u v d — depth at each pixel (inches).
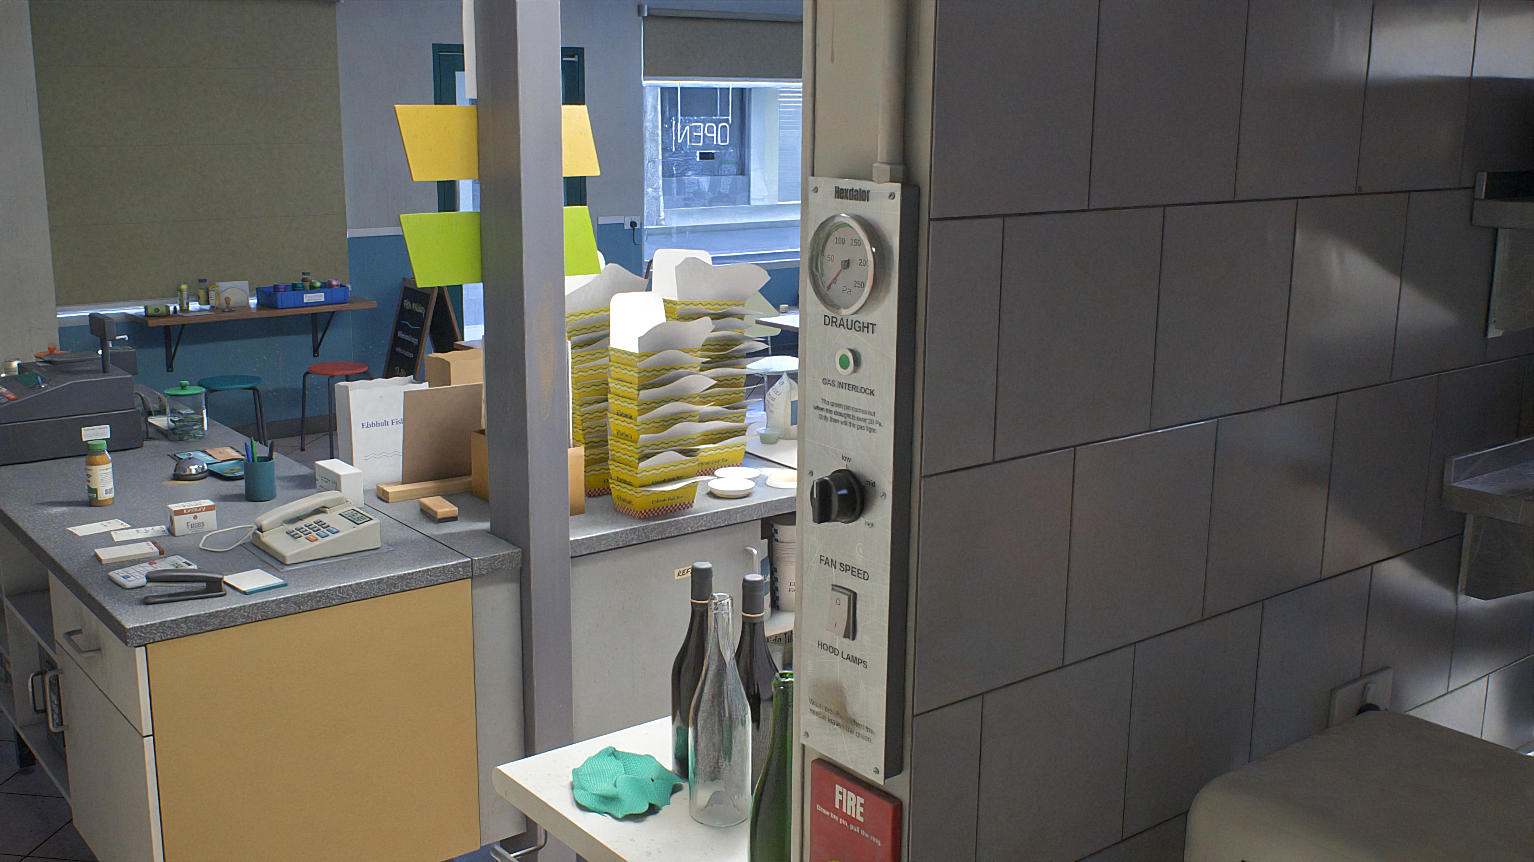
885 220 45.28
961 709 49.98
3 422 152.16
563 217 121.93
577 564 130.68
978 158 45.92
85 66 283.84
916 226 45.37
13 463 154.16
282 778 116.78
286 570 120.17
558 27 118.60
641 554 134.74
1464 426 67.90
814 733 51.28
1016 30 45.96
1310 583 62.21
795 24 384.54
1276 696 62.03
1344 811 50.56
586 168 130.75
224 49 298.98
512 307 122.66
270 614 113.73
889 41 44.33
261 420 288.68
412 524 133.37
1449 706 71.90
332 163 316.49
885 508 46.94
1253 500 58.44
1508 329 67.16
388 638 120.30
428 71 326.73
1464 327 66.31
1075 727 53.99
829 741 50.68
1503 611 73.69
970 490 48.34
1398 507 65.50
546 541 126.38
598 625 133.20
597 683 134.26
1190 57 51.33
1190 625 57.35
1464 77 62.59
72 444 156.46
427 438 142.30
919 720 48.79
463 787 127.11
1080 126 48.51
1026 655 51.57
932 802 49.90
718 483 145.55
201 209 301.57
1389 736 56.56
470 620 124.66
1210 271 54.14
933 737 49.36
